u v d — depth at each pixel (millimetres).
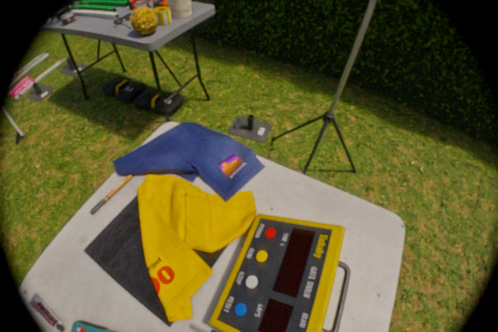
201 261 468
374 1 665
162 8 1098
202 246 475
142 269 460
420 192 1491
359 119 1876
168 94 1842
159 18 1088
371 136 1769
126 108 1824
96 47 2434
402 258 1230
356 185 1499
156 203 544
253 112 1855
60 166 1457
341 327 418
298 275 378
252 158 616
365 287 462
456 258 1230
